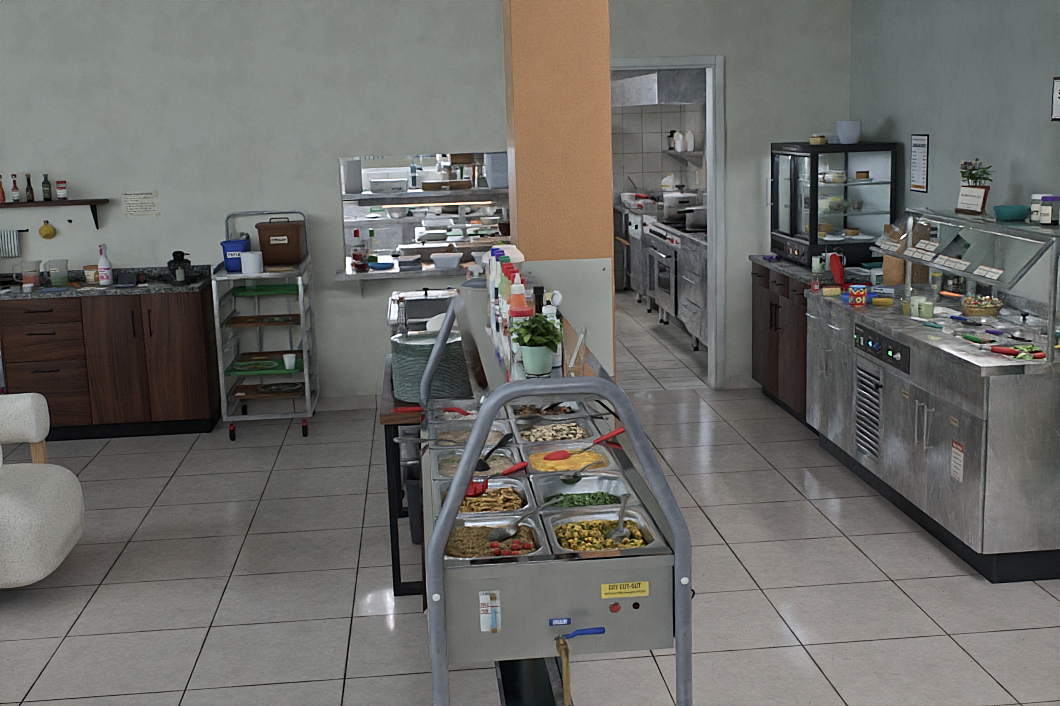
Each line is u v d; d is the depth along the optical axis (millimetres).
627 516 3162
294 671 4191
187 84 7503
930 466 5109
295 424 7615
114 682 4152
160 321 7268
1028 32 5602
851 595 4687
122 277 7320
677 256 9842
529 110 4391
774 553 5154
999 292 5950
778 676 4040
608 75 4396
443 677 2795
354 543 5440
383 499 6056
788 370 7216
